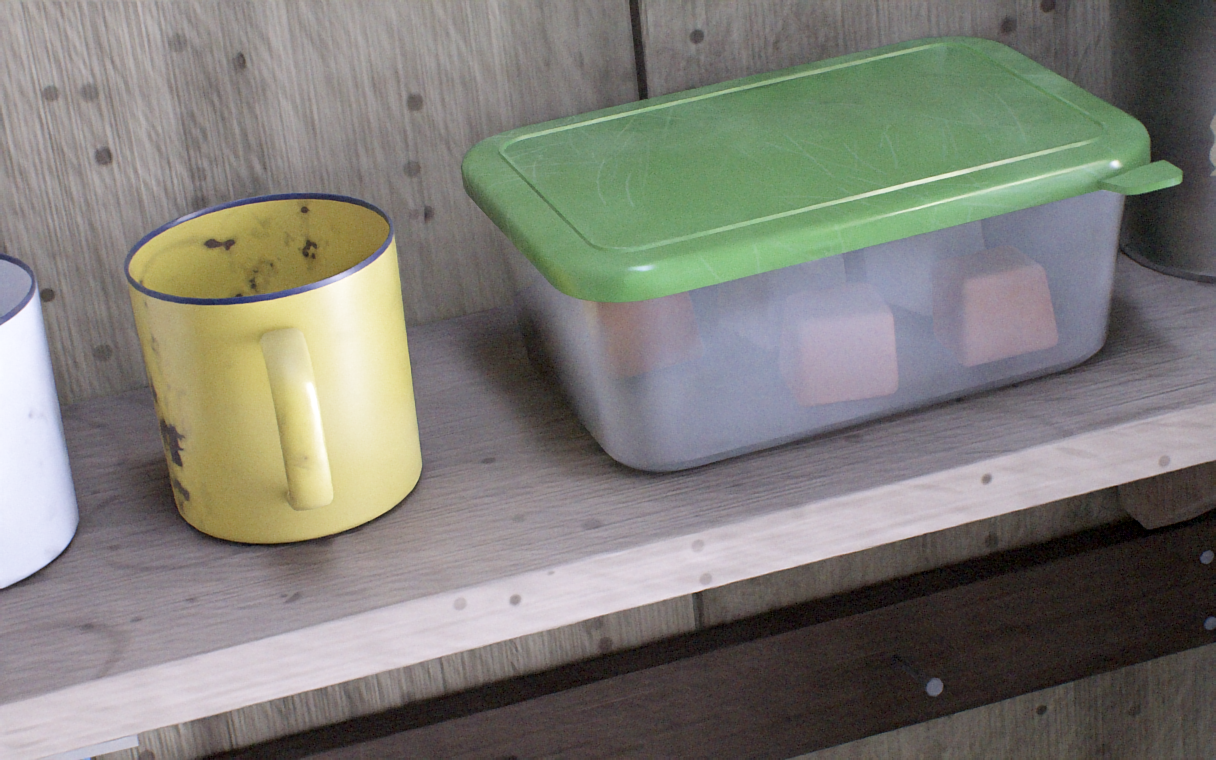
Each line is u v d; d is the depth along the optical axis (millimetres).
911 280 975
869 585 1143
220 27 967
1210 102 953
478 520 878
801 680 1121
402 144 1005
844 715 1135
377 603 836
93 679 813
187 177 985
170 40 964
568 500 884
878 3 1043
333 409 859
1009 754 1199
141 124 972
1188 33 947
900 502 874
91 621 845
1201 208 972
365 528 882
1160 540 1151
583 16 1008
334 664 833
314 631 827
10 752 811
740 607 1127
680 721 1111
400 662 840
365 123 998
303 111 989
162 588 860
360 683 1086
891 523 876
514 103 1012
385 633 835
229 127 982
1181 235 982
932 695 1091
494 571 846
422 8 988
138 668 816
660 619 1117
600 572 850
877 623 1122
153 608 848
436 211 1019
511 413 948
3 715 806
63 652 829
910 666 1113
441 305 1034
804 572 1130
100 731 818
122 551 886
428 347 1007
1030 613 1144
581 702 1093
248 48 973
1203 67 949
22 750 812
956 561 1152
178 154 980
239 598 848
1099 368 929
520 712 1086
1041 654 1154
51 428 874
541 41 1006
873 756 1177
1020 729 1196
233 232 917
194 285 914
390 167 1007
